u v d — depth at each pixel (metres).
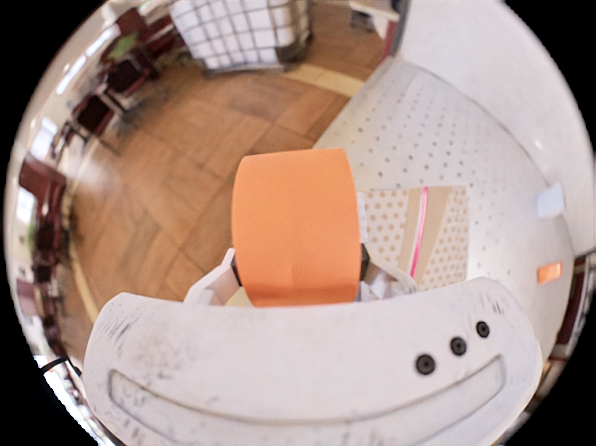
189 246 1.179
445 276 0.261
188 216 1.233
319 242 0.075
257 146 1.311
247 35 1.094
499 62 0.207
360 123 0.452
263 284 0.081
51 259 0.855
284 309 0.061
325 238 0.075
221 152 1.334
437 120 0.440
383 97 0.471
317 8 2.136
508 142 0.403
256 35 1.096
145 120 1.632
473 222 0.362
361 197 0.268
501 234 0.343
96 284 1.193
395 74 0.499
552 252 0.273
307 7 1.133
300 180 0.079
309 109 1.357
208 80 1.638
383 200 0.259
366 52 1.547
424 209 0.256
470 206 0.372
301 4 0.990
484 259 0.337
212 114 1.461
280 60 1.353
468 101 0.456
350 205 0.075
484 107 0.438
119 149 1.589
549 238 0.292
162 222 1.248
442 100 0.460
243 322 0.055
